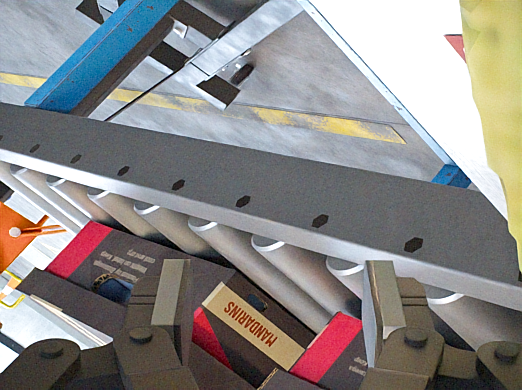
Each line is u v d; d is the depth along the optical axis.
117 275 1.178
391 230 0.780
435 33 0.418
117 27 1.364
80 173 1.144
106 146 1.137
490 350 0.239
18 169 1.329
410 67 0.456
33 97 1.348
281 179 0.907
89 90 1.359
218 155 0.993
